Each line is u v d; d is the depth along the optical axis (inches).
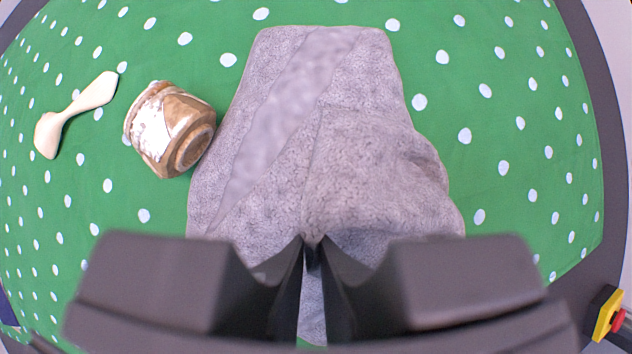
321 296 7.59
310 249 4.98
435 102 8.94
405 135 5.95
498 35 8.85
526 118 9.02
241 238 6.89
